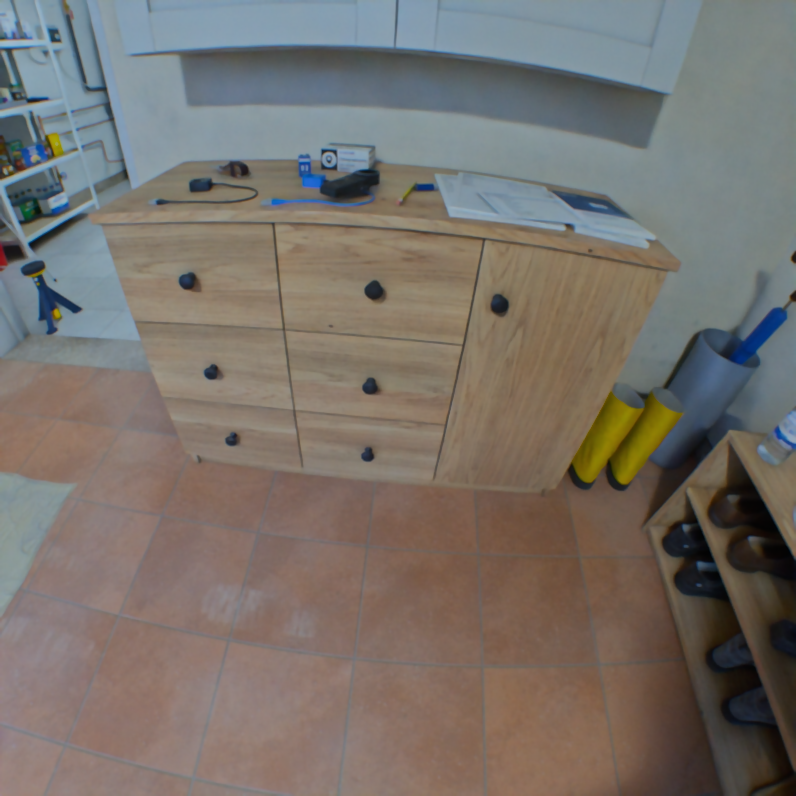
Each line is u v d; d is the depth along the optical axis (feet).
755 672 2.560
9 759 2.027
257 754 2.300
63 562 3.114
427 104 2.831
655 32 1.819
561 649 2.919
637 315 2.456
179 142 3.089
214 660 2.729
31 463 3.829
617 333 2.567
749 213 3.041
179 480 3.888
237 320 2.735
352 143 3.083
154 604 2.979
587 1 1.782
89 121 9.923
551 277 2.351
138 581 3.099
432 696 2.663
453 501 3.944
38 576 2.986
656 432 3.443
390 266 2.401
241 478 3.976
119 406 4.546
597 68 1.999
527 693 2.677
